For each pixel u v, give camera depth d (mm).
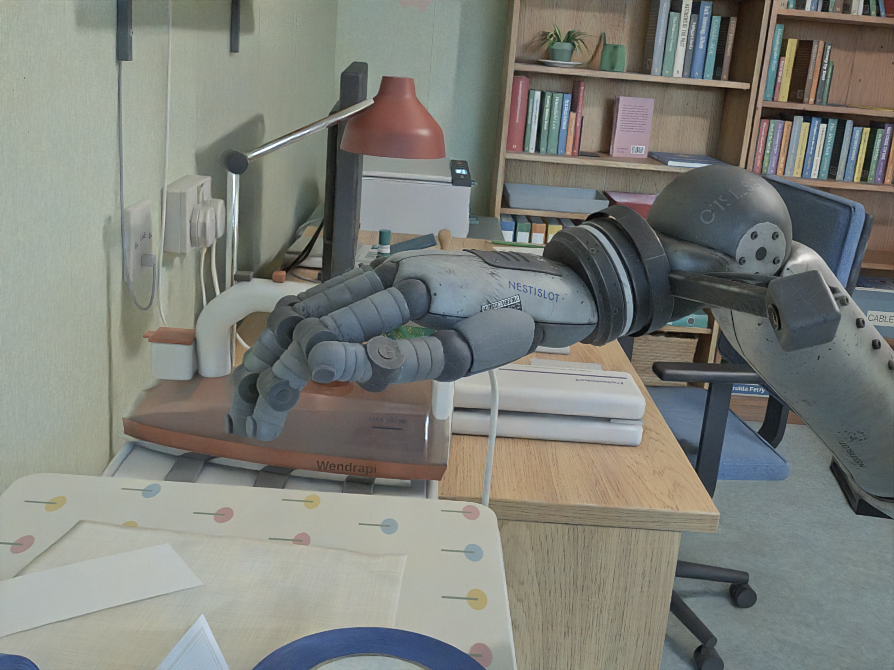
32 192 886
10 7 812
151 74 1232
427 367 414
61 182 955
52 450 984
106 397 1146
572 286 464
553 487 1145
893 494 608
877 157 3348
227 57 1673
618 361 1632
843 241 1898
